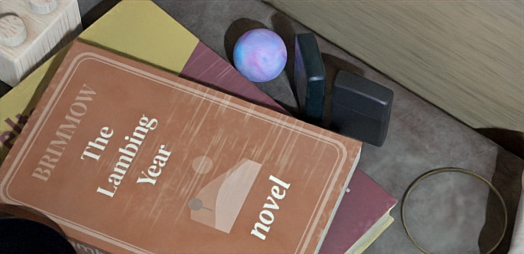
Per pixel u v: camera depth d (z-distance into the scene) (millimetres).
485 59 871
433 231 856
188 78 881
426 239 853
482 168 879
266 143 834
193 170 825
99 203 813
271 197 815
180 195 816
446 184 873
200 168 826
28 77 882
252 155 830
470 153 885
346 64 920
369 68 919
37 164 827
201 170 825
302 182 821
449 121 897
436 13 868
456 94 923
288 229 805
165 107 848
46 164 827
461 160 882
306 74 849
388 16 906
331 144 834
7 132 861
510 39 838
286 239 801
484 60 872
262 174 823
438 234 855
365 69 918
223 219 808
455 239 853
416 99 906
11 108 870
